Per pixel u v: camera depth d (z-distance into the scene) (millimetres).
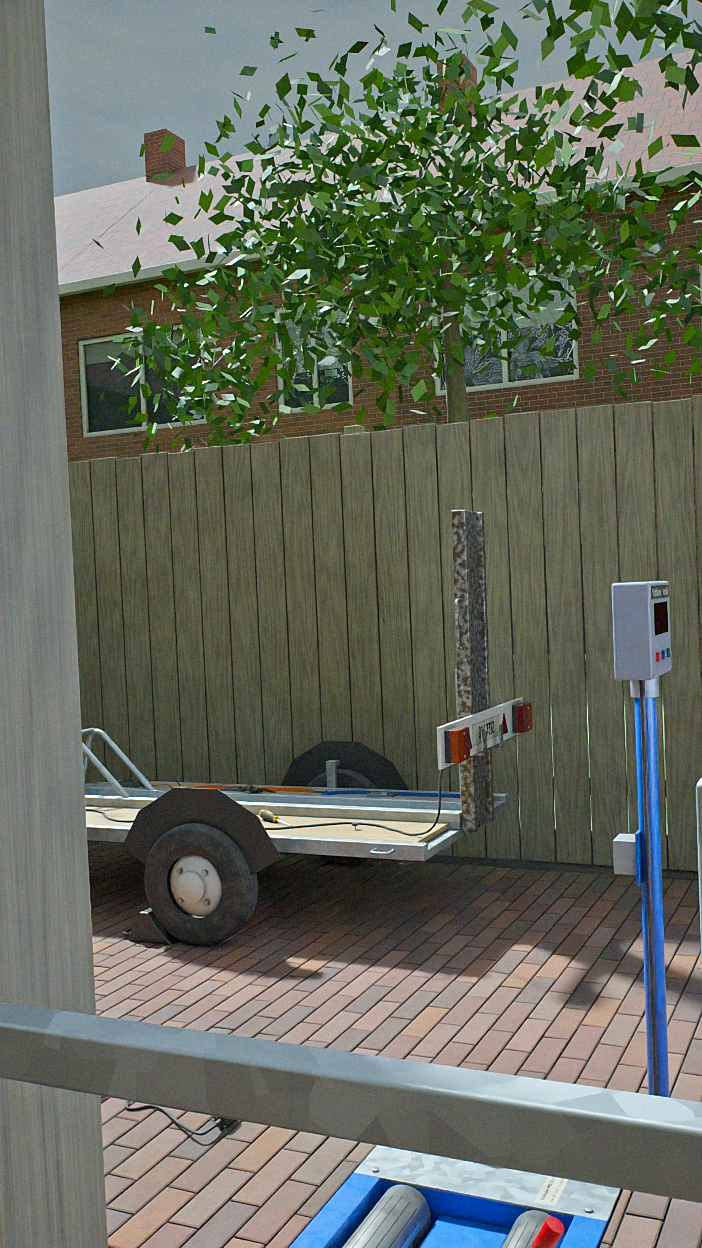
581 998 3113
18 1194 596
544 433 4442
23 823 606
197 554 5131
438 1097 356
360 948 3631
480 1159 351
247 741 5070
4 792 594
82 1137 644
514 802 4567
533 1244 1623
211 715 5141
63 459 644
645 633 2086
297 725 4960
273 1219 2079
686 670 4261
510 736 4150
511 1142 347
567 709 4457
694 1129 325
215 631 5110
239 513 5030
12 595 603
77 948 644
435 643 4675
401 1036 2901
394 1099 363
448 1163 2251
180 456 5143
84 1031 418
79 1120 642
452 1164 2247
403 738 4755
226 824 3691
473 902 4104
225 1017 3096
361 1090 367
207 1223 2075
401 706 4752
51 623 631
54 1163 622
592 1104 342
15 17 617
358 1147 2336
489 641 4578
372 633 4789
